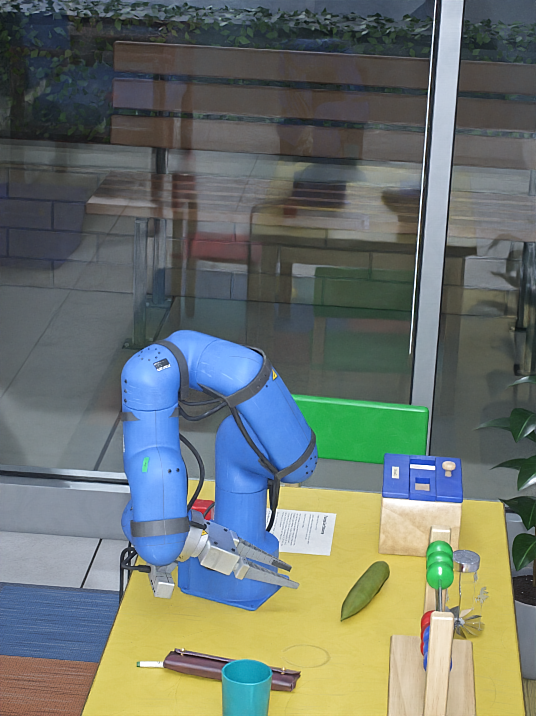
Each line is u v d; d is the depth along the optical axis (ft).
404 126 18.827
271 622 8.714
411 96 17.978
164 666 8.149
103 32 18.772
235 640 8.524
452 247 18.866
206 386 8.145
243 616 8.762
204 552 8.416
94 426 15.582
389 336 18.311
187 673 8.138
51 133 19.179
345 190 18.003
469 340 18.298
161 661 8.300
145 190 17.648
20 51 18.909
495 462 15.185
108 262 19.243
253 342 17.943
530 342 17.294
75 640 11.864
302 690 8.101
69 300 19.012
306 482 14.600
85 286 19.354
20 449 15.011
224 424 8.762
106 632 11.988
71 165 18.879
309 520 9.873
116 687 8.056
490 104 17.921
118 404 16.119
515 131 18.006
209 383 8.126
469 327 18.711
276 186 18.040
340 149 18.148
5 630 11.954
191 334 8.281
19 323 18.202
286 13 19.537
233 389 8.056
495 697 8.115
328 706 7.976
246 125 18.151
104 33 18.775
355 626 8.712
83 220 19.113
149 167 18.793
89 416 15.805
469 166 18.926
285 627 8.671
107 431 15.483
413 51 18.529
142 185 17.840
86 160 18.826
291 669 8.281
